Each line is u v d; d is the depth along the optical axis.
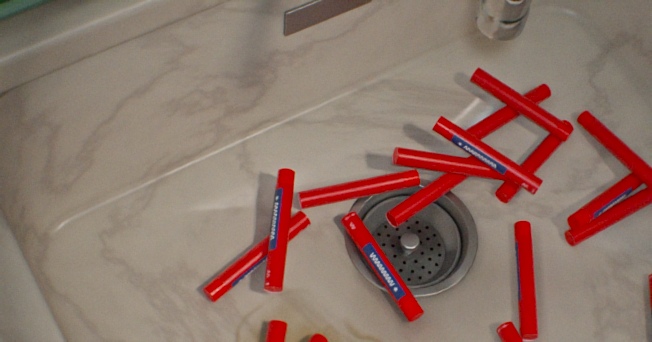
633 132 0.796
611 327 0.708
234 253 0.690
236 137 0.731
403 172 0.727
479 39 0.817
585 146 0.781
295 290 0.684
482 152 0.721
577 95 0.805
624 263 0.736
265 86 0.698
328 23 0.678
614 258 0.736
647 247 0.746
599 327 0.707
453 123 0.725
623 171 0.776
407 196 0.745
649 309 0.720
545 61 0.817
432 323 0.688
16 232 0.594
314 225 0.710
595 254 0.735
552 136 0.765
